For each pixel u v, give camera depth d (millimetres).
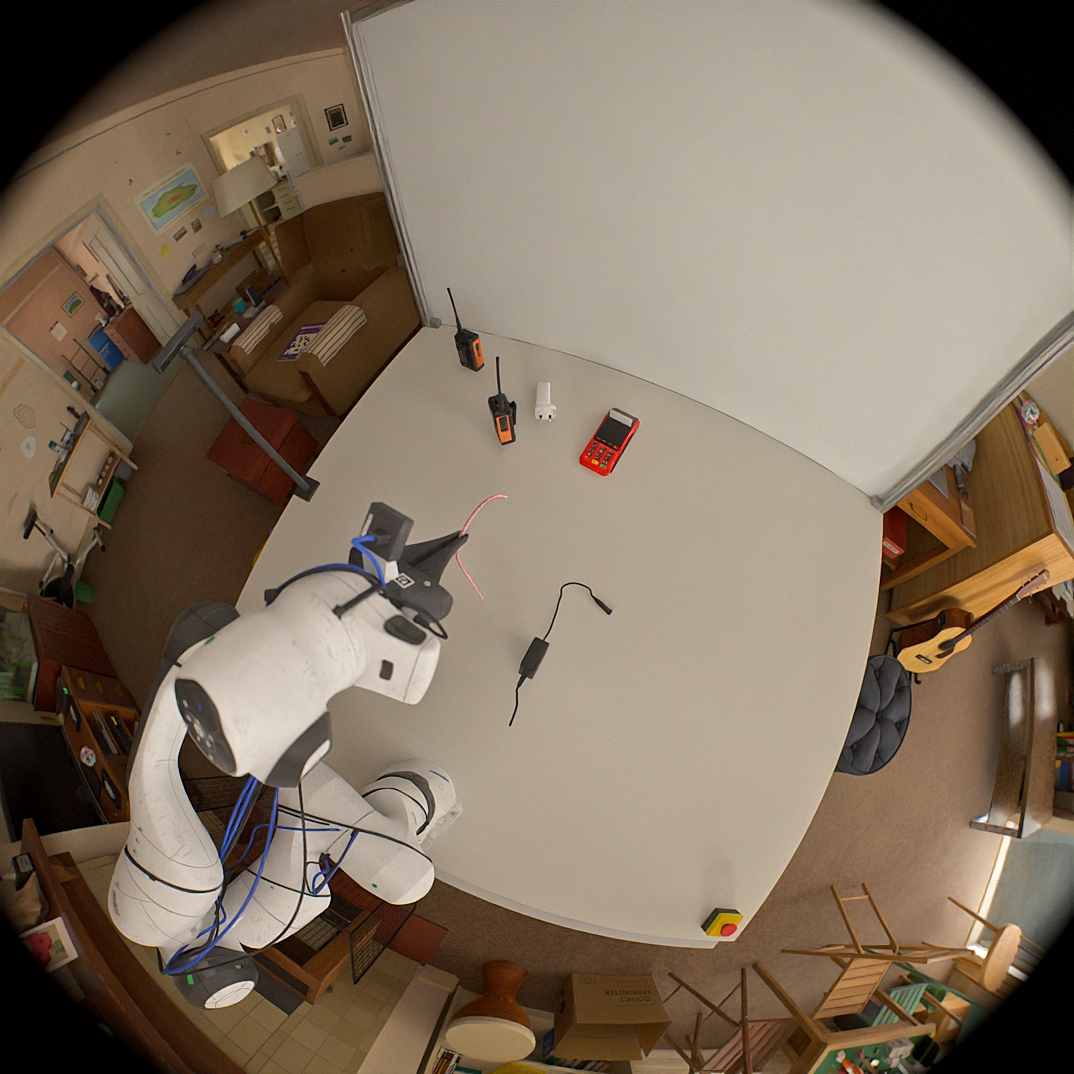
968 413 436
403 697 299
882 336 494
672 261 655
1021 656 1176
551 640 820
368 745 751
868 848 1030
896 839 1000
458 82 315
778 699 751
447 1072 367
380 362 1694
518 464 955
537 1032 736
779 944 895
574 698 780
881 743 905
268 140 1976
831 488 918
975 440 852
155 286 1487
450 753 747
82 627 1315
